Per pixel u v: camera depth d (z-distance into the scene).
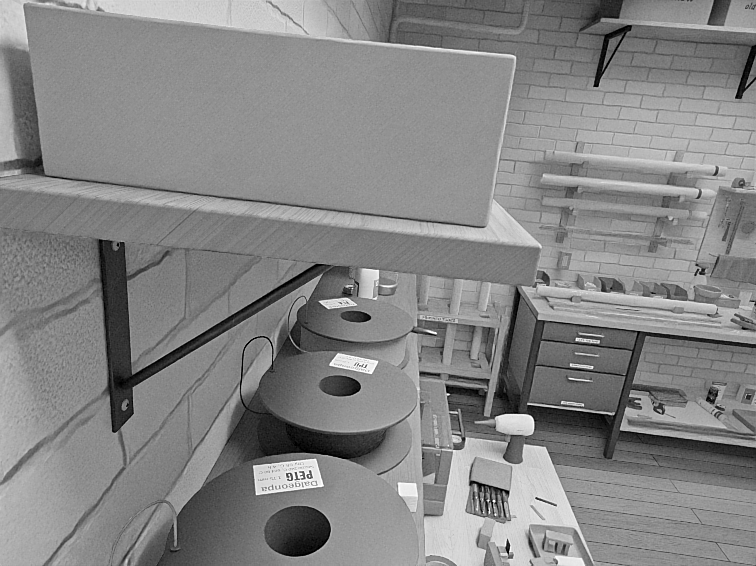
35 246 0.265
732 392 3.728
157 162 0.239
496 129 0.222
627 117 3.204
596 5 3.031
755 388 3.567
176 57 0.225
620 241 3.439
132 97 0.231
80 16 0.223
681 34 2.888
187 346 0.345
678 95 3.154
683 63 3.101
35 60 0.230
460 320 3.291
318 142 0.230
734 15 2.717
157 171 0.240
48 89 0.234
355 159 0.231
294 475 0.488
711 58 3.086
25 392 0.270
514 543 1.260
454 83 0.218
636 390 3.597
